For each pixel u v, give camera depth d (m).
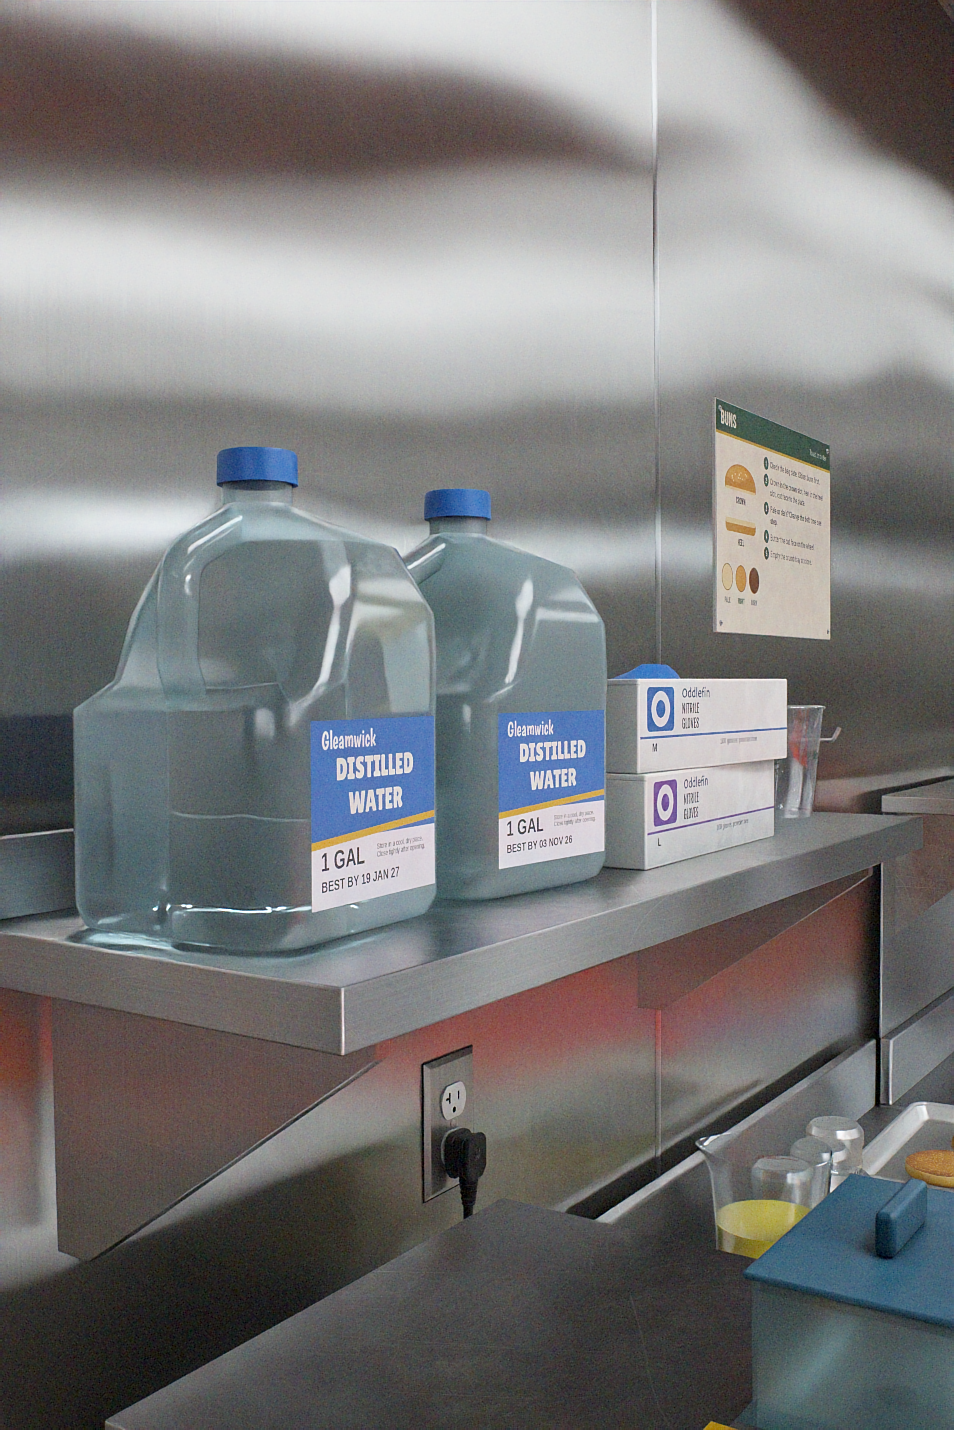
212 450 0.904
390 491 1.064
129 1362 0.848
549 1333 0.811
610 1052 1.370
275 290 0.953
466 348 1.148
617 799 0.932
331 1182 1.011
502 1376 0.759
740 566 1.617
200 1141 0.706
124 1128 0.739
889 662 2.111
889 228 2.108
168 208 0.868
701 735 0.994
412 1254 0.927
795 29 1.777
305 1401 0.732
